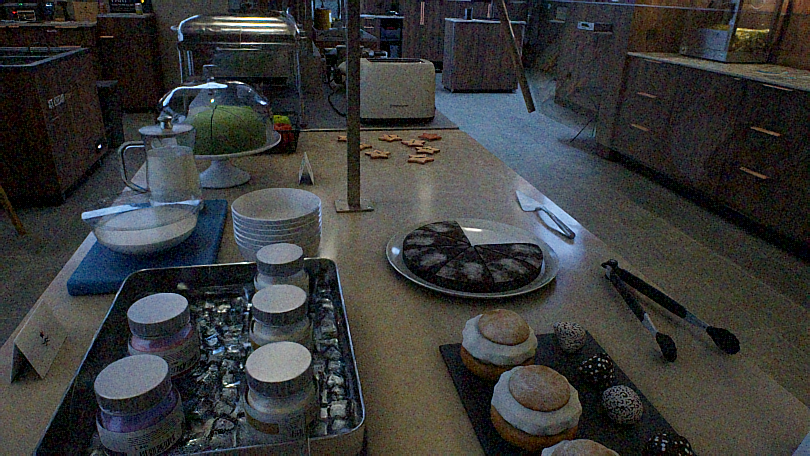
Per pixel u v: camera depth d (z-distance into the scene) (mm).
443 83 7746
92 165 3897
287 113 1560
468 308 743
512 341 571
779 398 592
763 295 2589
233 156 1057
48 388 567
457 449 512
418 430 533
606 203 3683
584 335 638
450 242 869
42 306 623
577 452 419
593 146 5085
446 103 6789
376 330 688
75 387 490
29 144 3104
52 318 635
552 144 5098
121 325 621
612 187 4000
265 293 565
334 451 446
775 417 564
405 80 1714
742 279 2733
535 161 4555
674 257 2943
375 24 9062
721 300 2533
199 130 1056
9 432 509
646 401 572
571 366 623
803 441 506
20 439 502
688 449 475
